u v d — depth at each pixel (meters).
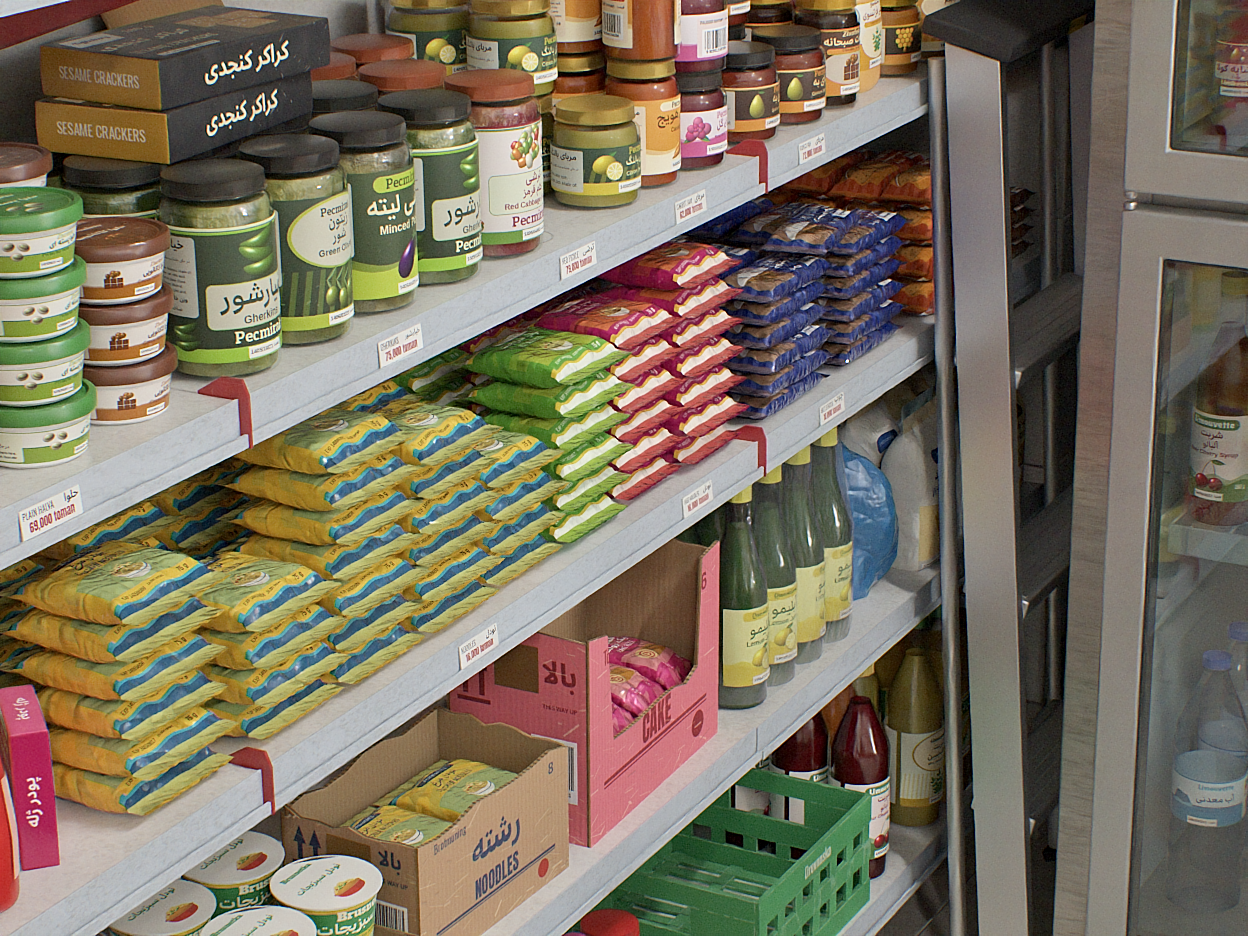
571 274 2.370
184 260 1.980
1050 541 3.286
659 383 2.611
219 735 2.030
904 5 2.997
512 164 2.291
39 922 1.860
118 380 1.896
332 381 2.074
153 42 2.062
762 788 3.289
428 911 2.380
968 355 3.049
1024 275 3.390
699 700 2.808
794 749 3.287
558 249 2.350
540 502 2.458
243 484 2.180
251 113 2.101
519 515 2.375
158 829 1.980
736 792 3.345
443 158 2.204
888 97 2.930
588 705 2.572
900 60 3.010
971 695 3.179
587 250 2.391
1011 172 3.473
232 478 2.201
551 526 2.487
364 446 2.174
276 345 2.028
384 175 2.129
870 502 3.168
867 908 3.248
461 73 2.320
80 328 1.842
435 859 2.376
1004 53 2.917
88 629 1.951
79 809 2.011
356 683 2.190
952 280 3.210
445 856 2.389
